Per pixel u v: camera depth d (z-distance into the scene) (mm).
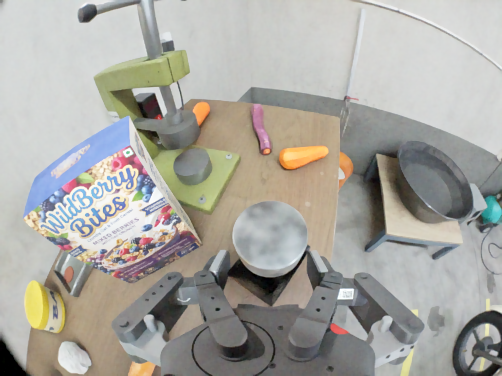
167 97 220
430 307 645
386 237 798
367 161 1285
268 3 735
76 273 185
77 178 92
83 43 191
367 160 1279
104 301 171
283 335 55
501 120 562
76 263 198
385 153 1180
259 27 849
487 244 790
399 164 818
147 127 277
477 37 384
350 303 88
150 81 183
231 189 333
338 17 696
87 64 223
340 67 890
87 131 274
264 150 382
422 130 945
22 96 101
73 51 177
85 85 237
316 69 945
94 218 117
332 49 832
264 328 60
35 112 139
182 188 311
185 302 88
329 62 891
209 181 323
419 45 622
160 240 192
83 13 66
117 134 122
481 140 748
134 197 138
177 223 195
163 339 51
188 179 304
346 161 1201
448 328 496
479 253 769
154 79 179
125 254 165
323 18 724
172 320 73
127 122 134
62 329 97
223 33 673
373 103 968
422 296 711
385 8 569
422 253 906
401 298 739
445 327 511
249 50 968
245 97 1103
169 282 85
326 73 943
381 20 624
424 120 895
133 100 273
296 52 906
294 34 833
